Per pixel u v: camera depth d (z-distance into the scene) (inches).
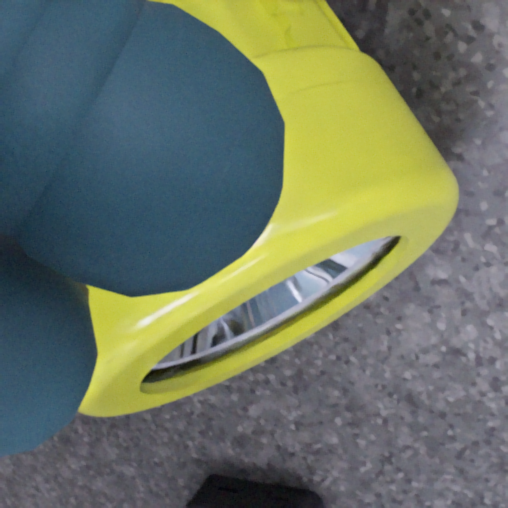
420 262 6.09
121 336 3.88
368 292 5.62
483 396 6.28
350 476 7.30
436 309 6.18
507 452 6.39
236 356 5.65
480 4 5.13
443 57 5.39
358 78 4.37
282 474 7.70
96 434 8.79
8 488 10.24
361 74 4.42
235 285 3.77
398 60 5.55
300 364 7.03
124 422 8.47
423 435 6.72
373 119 4.20
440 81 5.47
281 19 4.74
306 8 5.05
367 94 4.32
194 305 3.78
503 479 6.51
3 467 10.06
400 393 6.66
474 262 5.87
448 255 5.95
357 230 3.95
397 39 5.49
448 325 6.18
